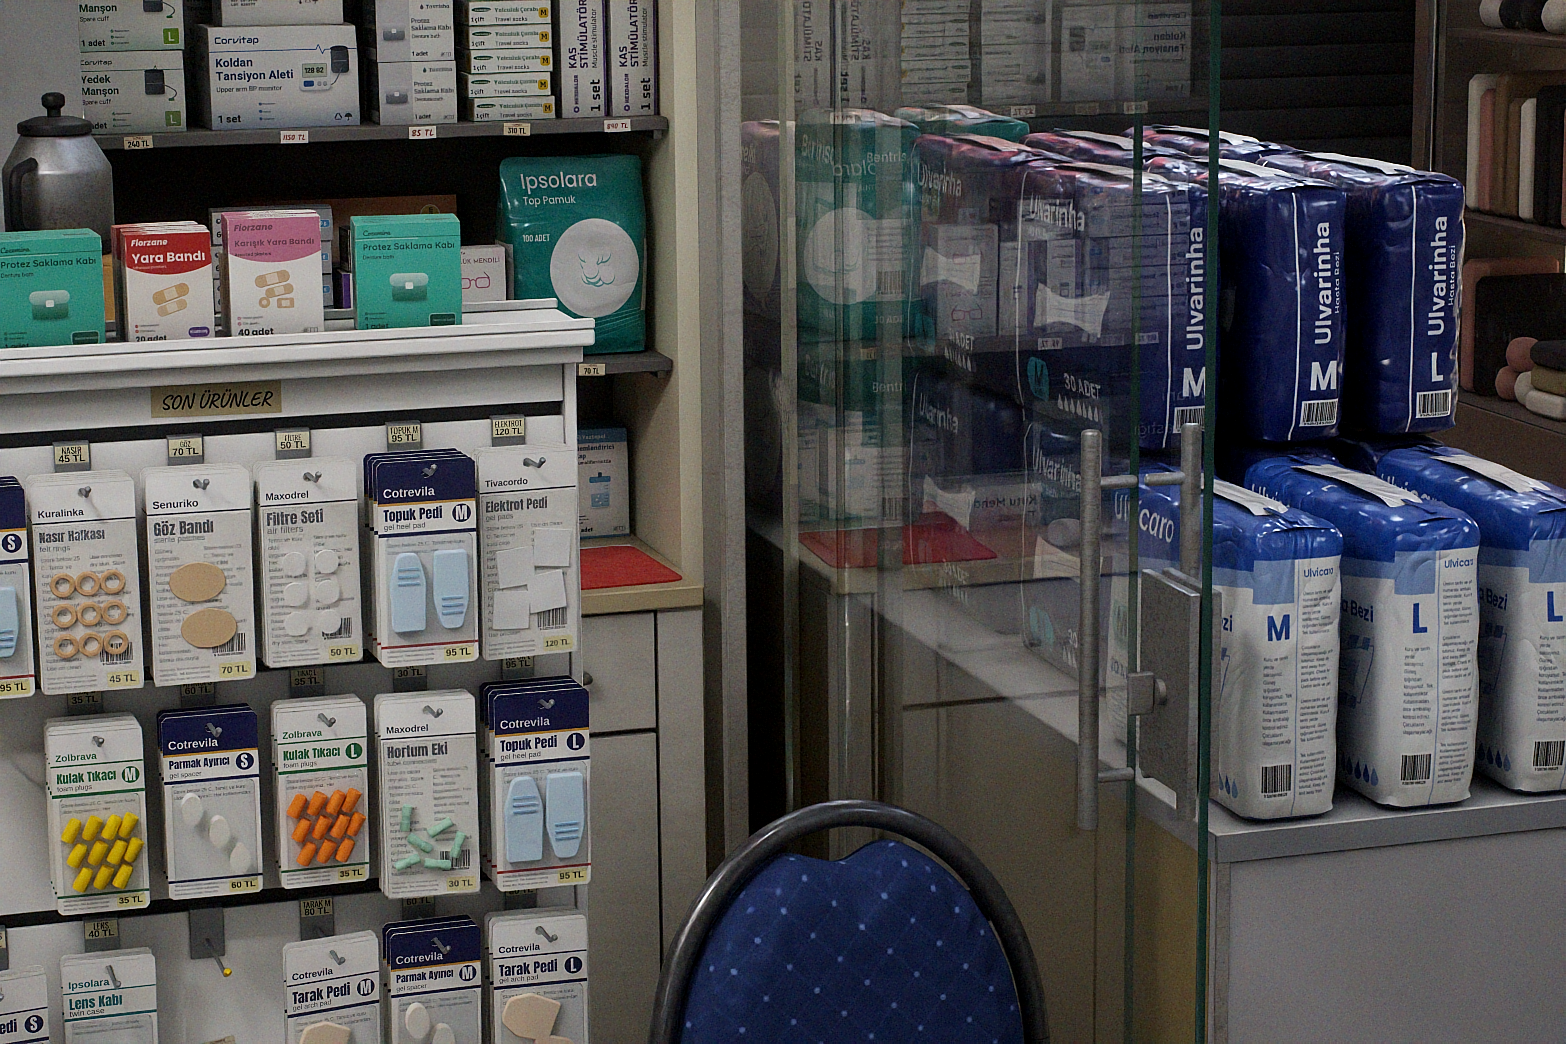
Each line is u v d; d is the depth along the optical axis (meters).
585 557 4.391
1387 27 8.251
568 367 3.187
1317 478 3.354
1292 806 3.177
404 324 3.118
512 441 3.185
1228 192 3.573
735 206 3.942
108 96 4.071
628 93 4.268
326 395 3.126
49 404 3.051
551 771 3.158
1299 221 3.507
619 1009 4.321
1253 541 3.124
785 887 2.990
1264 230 3.507
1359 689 3.224
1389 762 3.203
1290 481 3.374
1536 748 3.239
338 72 4.156
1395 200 3.544
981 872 3.094
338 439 3.137
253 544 3.132
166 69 4.085
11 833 3.115
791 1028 2.983
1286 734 3.157
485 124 4.182
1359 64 8.248
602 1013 4.315
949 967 3.046
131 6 4.060
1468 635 3.185
